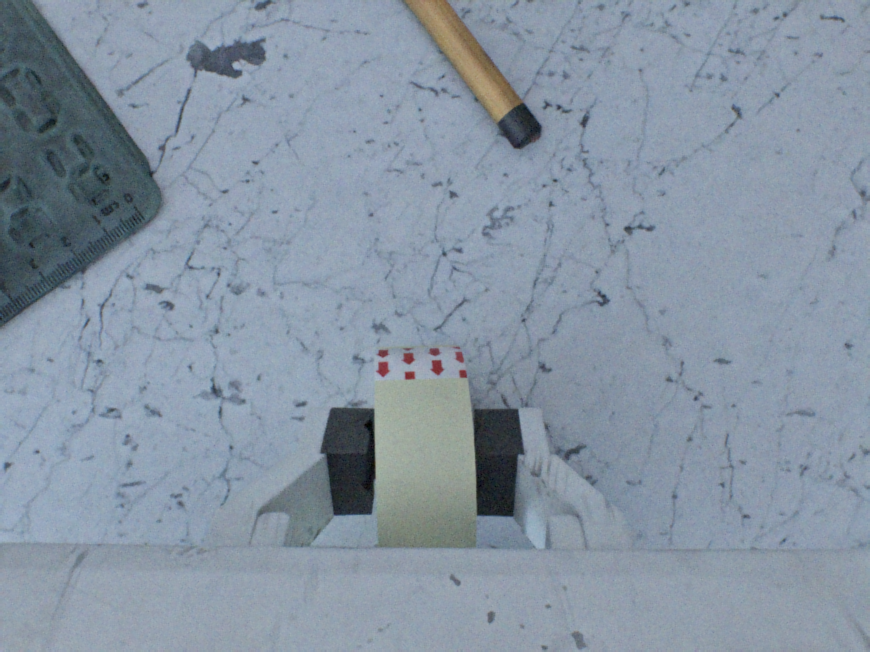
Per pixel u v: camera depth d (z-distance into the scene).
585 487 0.126
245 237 0.186
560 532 0.116
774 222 0.196
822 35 0.202
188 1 0.191
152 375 0.181
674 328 0.191
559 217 0.192
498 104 0.184
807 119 0.199
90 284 0.182
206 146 0.187
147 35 0.189
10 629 0.093
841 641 0.090
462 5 0.196
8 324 0.180
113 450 0.179
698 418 0.189
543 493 0.130
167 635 0.092
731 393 0.190
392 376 0.139
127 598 0.097
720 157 0.196
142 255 0.184
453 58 0.186
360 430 0.142
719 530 0.187
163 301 0.183
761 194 0.196
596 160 0.194
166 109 0.188
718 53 0.199
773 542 0.187
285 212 0.187
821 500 0.189
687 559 0.102
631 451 0.187
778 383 0.191
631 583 0.098
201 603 0.096
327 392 0.184
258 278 0.185
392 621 0.093
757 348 0.192
